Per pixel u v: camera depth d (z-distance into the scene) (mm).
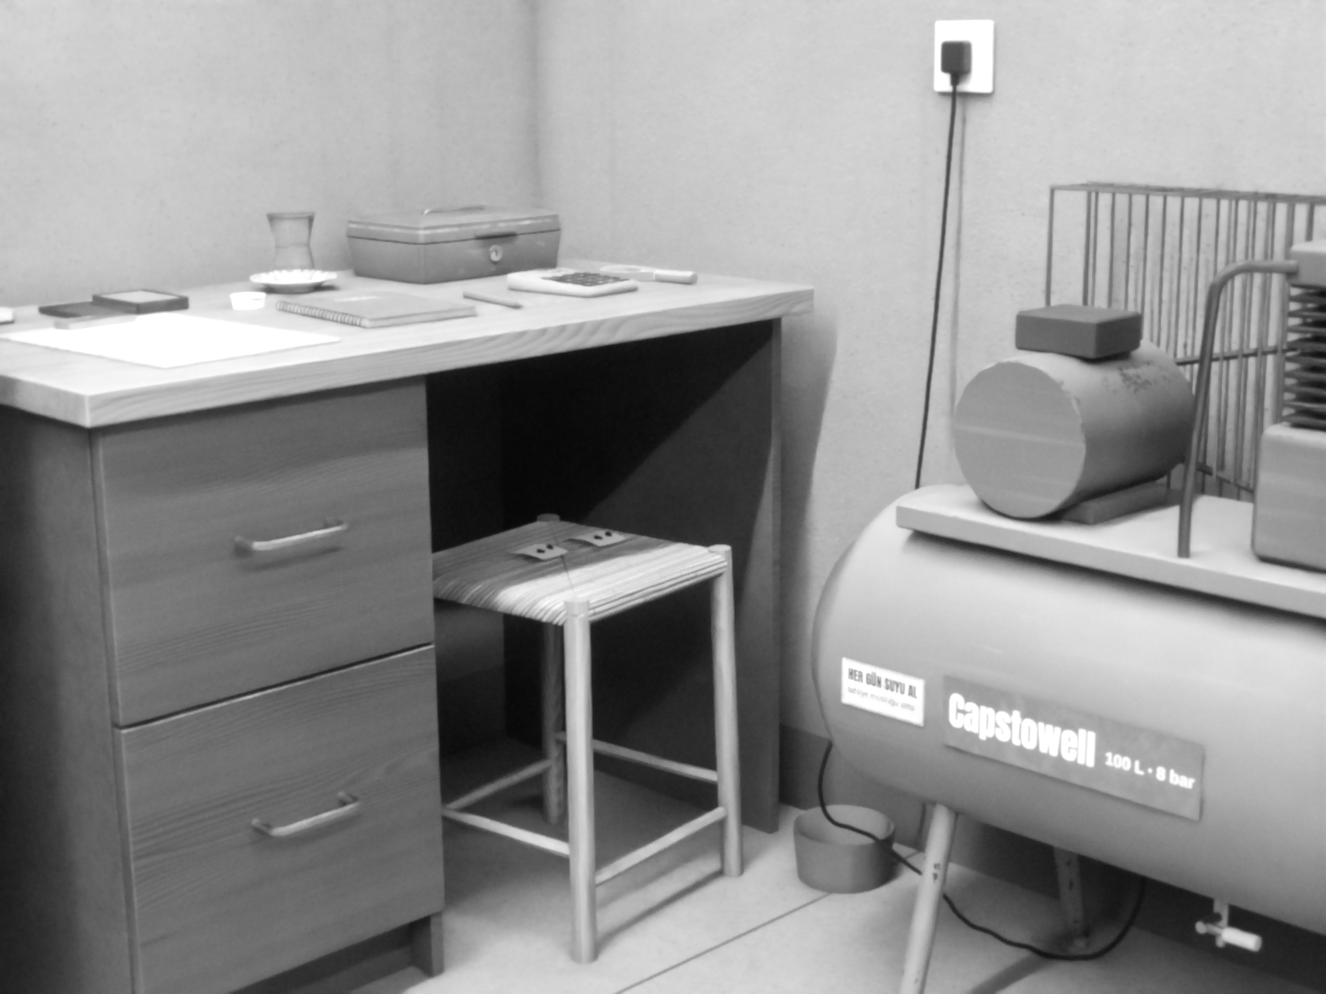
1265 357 2123
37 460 1981
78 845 2061
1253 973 2321
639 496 2809
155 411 1903
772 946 2403
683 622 2788
